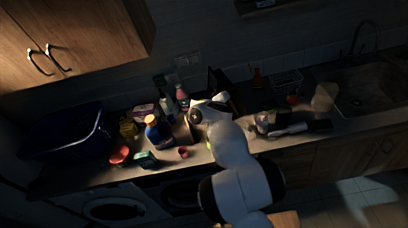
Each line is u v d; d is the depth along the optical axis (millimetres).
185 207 1611
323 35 1390
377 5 1281
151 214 1746
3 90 1051
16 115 1591
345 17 1315
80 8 824
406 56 1407
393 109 1151
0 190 1293
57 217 1650
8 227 1709
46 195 1236
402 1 1280
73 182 1260
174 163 1207
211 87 1300
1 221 1670
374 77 1512
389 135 1249
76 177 1282
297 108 1296
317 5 1242
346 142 1252
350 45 1453
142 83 1510
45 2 795
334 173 1552
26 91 1448
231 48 1388
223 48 1381
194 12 1196
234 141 518
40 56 946
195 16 1213
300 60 1499
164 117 1486
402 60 1390
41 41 898
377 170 1602
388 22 1372
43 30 867
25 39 885
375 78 1513
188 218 1849
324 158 1365
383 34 1418
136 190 1404
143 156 1137
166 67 1437
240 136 543
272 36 1357
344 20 1329
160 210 1703
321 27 1347
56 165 1308
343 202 1684
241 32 1315
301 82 1357
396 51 1460
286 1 1020
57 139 1450
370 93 1503
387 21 1366
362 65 1437
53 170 1360
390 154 1431
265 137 1201
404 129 1219
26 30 859
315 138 1130
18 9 802
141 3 1056
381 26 1388
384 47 1496
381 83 1488
